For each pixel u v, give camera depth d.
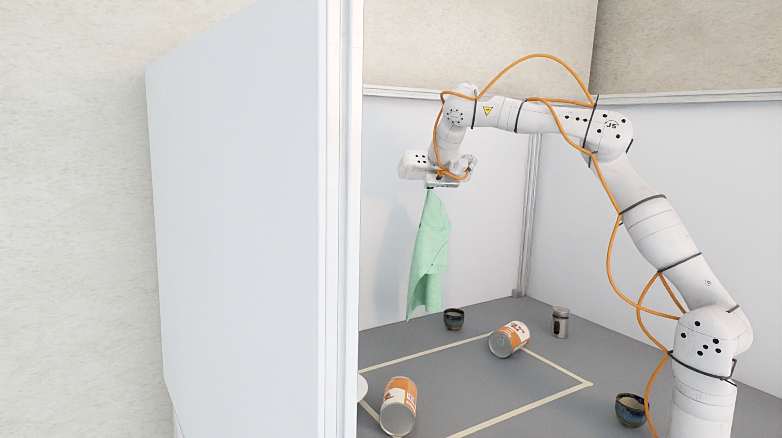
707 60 1.638
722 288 0.900
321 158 0.351
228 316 0.613
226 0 1.195
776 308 1.214
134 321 1.210
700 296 0.921
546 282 1.796
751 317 1.260
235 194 0.543
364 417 1.076
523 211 1.823
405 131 1.478
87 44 1.065
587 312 1.660
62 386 1.154
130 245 1.175
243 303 0.549
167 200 0.958
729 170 1.274
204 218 0.688
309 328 0.389
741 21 1.552
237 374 0.595
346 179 0.369
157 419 1.282
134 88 1.124
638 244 0.955
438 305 1.393
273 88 0.416
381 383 1.216
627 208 0.962
